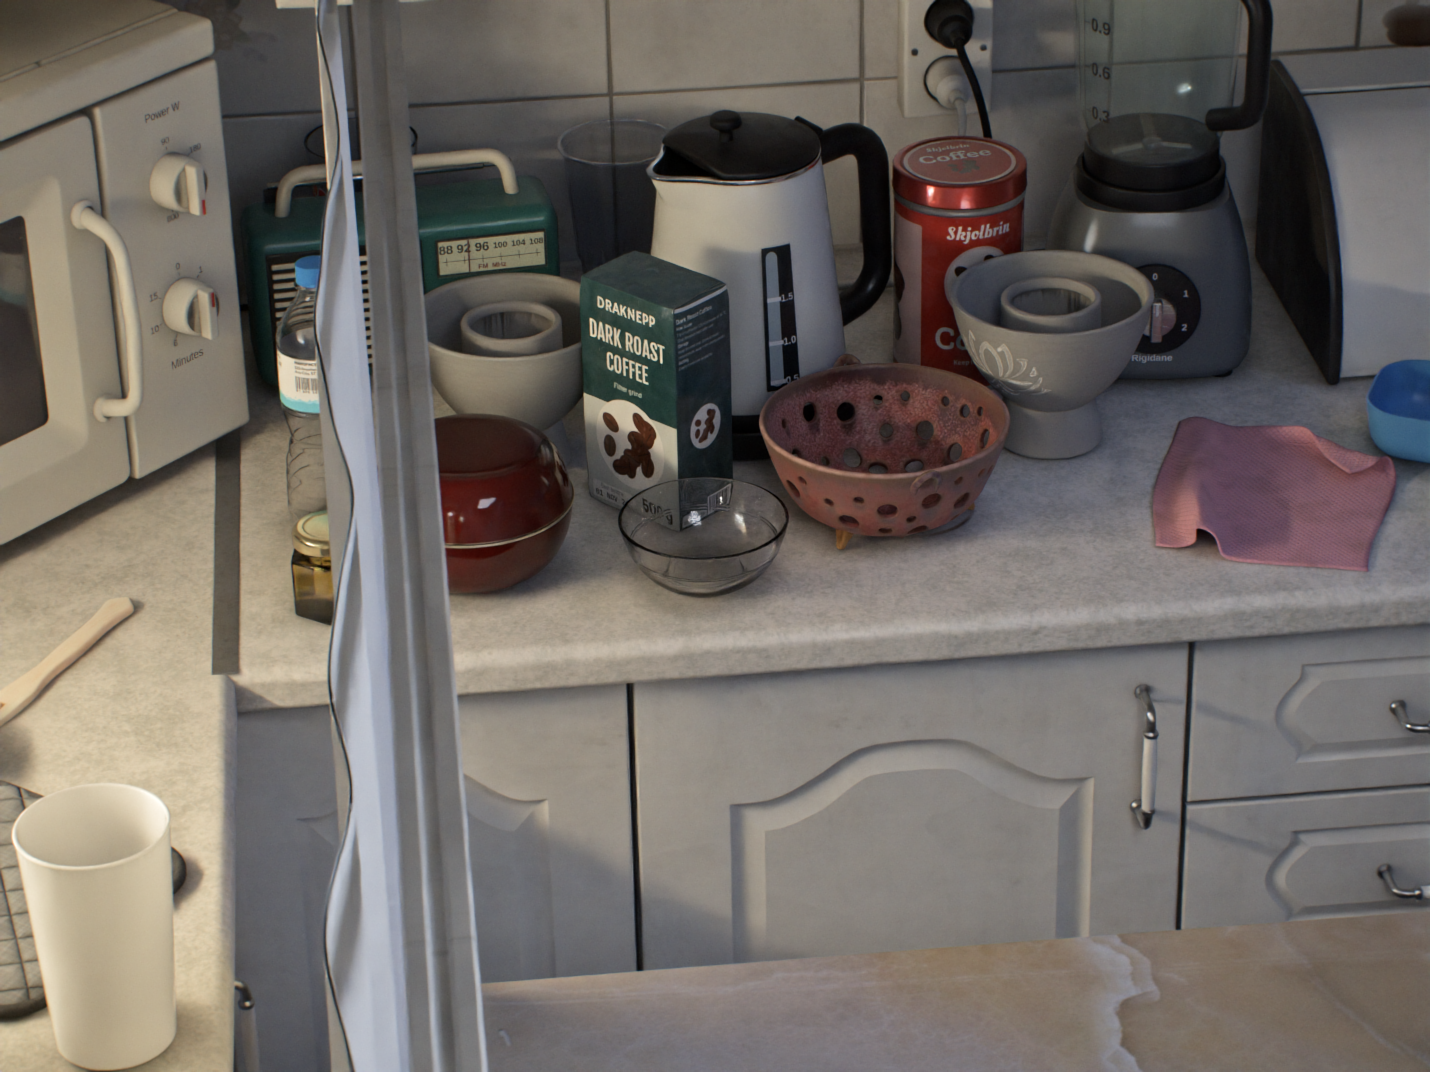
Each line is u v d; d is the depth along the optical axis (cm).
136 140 261.1
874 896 267.9
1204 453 272.2
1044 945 228.0
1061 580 259.0
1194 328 282.7
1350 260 282.8
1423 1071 216.4
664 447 263.1
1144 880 270.0
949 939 270.5
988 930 270.5
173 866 227.8
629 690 259.6
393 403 127.4
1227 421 279.8
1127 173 280.4
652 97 299.9
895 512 259.7
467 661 251.5
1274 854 270.2
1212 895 271.3
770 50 299.2
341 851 103.5
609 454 267.5
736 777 261.7
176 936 222.9
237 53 294.2
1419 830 270.8
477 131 299.6
